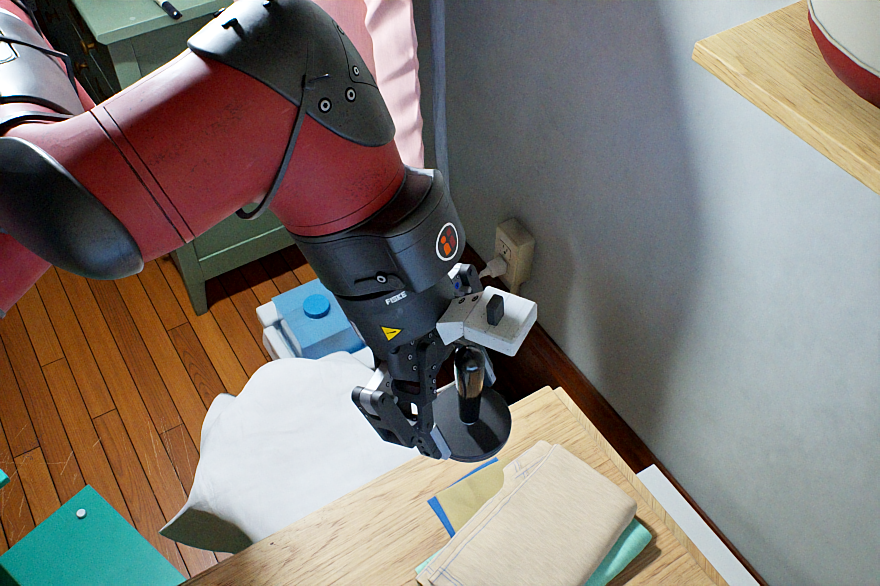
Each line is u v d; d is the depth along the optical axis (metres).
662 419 1.476
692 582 0.904
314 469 1.309
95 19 1.508
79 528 1.724
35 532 1.718
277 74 0.435
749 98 0.712
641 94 1.175
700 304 1.251
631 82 1.183
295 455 1.321
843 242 0.973
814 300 1.049
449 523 0.944
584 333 1.594
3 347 2.032
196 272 1.996
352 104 0.463
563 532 0.908
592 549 0.896
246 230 2.005
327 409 1.376
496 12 1.410
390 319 0.549
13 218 0.438
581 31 1.234
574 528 0.912
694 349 1.310
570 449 1.006
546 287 1.652
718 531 1.456
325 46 0.449
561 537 0.905
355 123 0.467
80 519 1.736
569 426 1.027
